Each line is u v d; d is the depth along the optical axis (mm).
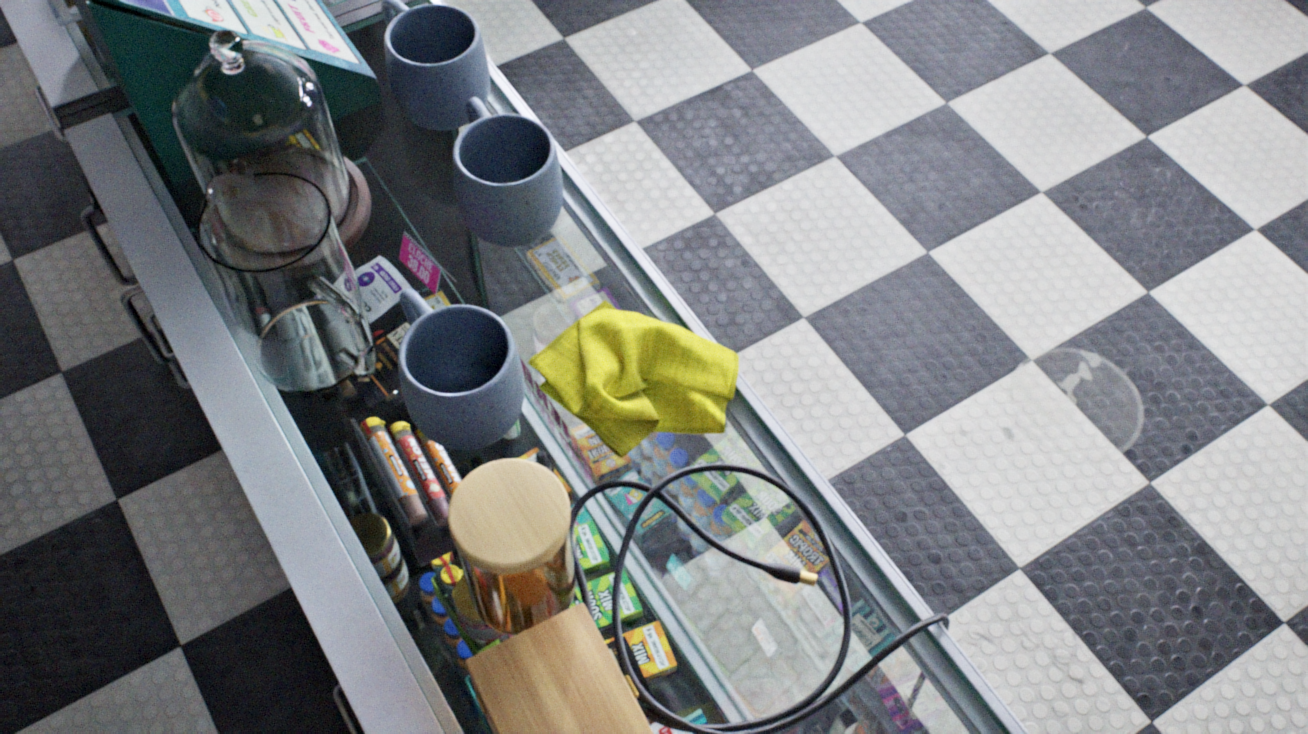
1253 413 2144
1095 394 2158
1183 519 2022
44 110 2198
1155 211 2408
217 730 1785
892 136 2507
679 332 1011
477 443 944
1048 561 1972
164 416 2084
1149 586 1952
